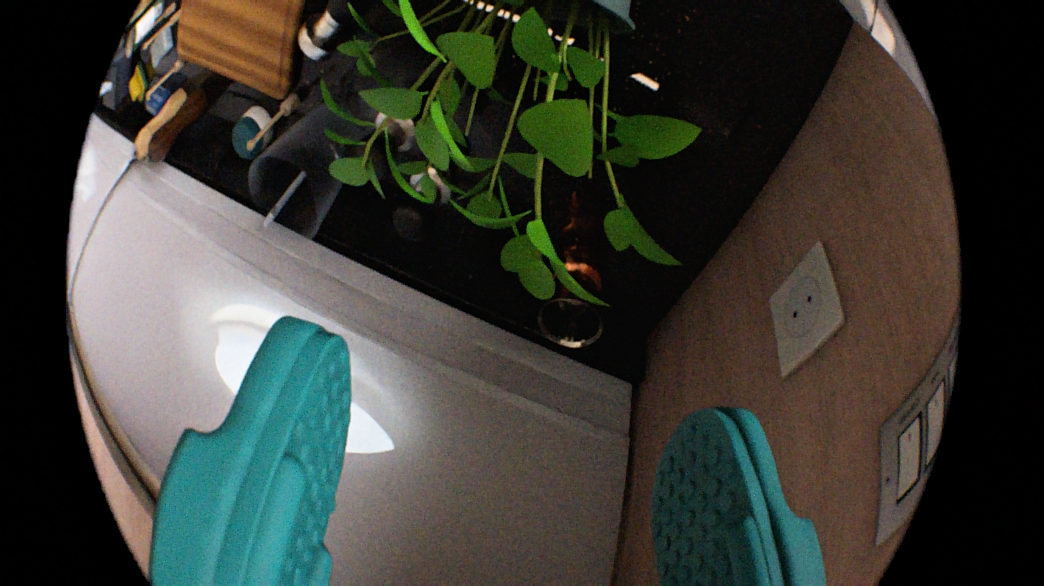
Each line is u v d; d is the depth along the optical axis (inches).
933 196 4.90
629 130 9.81
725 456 2.15
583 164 9.40
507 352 22.33
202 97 19.33
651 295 22.94
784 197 14.61
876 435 6.43
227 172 21.91
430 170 20.02
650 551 15.70
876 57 7.60
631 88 15.57
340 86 18.39
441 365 20.42
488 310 22.83
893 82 6.66
